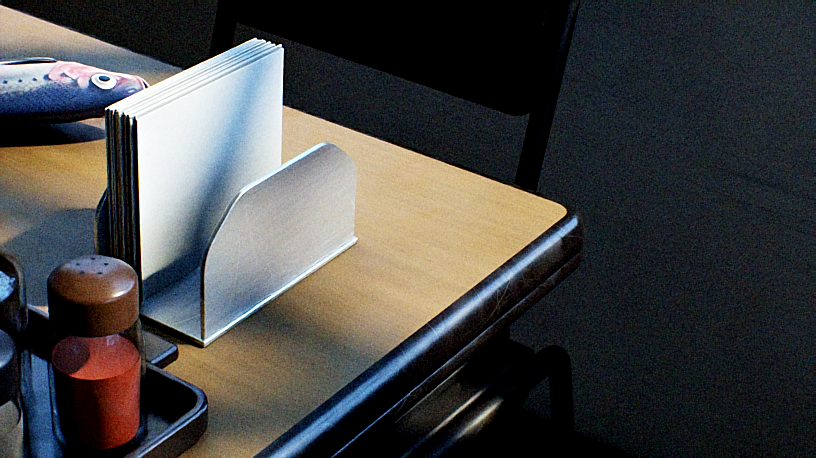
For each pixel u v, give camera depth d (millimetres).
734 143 1356
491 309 722
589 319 1524
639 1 1356
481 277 731
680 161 1395
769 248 1377
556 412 1280
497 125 1498
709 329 1447
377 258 740
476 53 1210
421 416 1127
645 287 1471
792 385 1418
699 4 1324
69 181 789
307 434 616
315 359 661
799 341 1396
